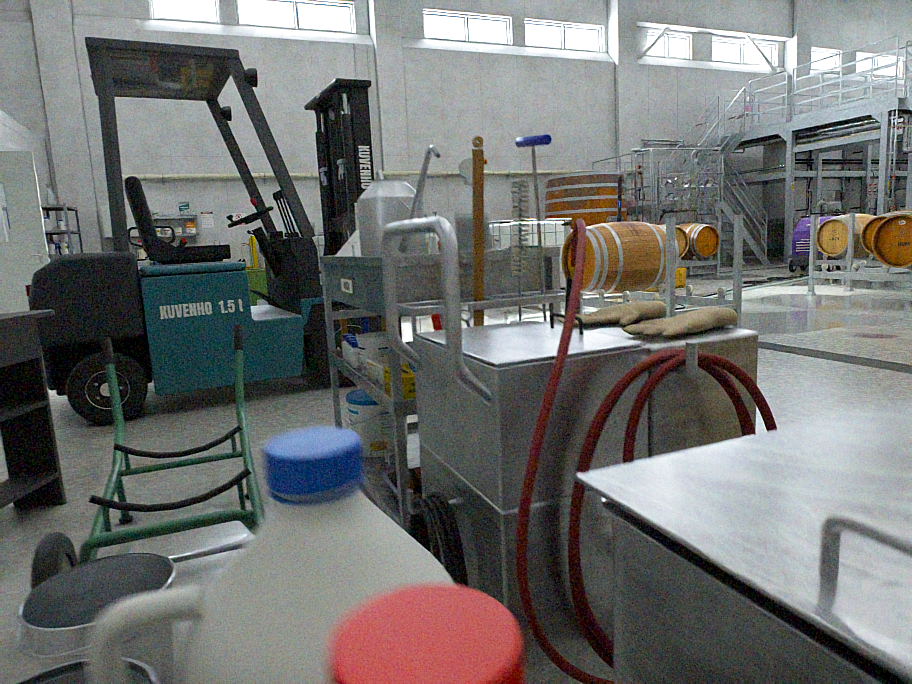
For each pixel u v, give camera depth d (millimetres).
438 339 1158
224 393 4104
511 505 947
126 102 11129
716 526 404
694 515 421
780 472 486
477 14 13749
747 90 16580
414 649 171
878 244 6902
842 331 5160
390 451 2295
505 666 162
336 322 3997
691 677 411
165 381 3533
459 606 190
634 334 1093
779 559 359
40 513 2287
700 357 918
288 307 4198
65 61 10586
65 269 3246
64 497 2364
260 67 11910
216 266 3595
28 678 941
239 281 3664
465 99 13577
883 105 11684
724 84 16256
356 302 1894
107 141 3289
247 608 325
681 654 418
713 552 372
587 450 922
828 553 334
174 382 3557
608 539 1029
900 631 290
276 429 3214
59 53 10538
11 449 2329
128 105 11147
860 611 307
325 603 320
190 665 334
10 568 1881
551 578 994
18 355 2164
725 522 408
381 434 2269
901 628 292
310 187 12558
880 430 569
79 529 2134
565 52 14571
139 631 1184
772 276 10985
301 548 334
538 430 884
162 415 3619
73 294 3276
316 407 3616
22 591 1745
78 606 1335
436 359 1144
